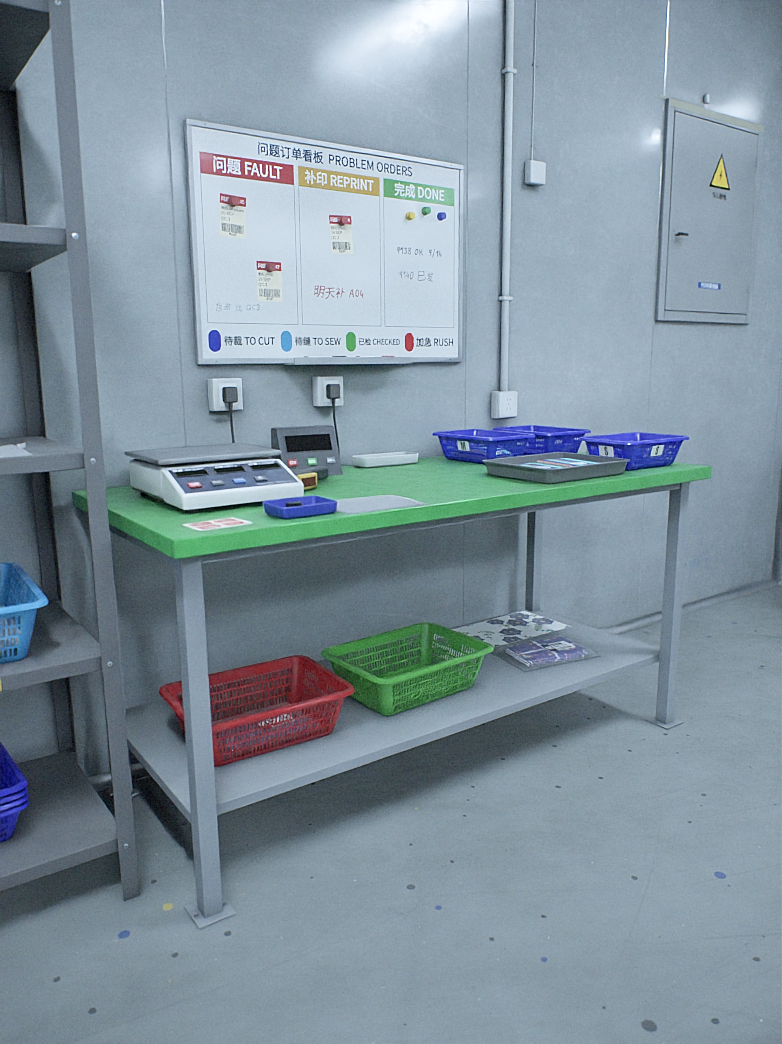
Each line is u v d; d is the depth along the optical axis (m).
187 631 1.483
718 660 2.969
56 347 1.895
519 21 2.529
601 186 2.854
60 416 1.925
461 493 1.850
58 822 1.704
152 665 2.162
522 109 2.592
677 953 1.497
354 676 2.063
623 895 1.665
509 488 1.916
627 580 3.298
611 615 3.273
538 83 2.613
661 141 3.000
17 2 1.307
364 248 2.319
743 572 3.806
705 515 3.548
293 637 2.407
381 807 2.011
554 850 1.824
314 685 2.224
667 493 3.362
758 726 2.428
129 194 1.935
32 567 1.943
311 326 2.261
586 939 1.538
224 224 2.068
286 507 1.582
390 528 1.723
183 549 1.400
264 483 1.718
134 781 2.146
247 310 2.143
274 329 2.197
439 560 2.692
